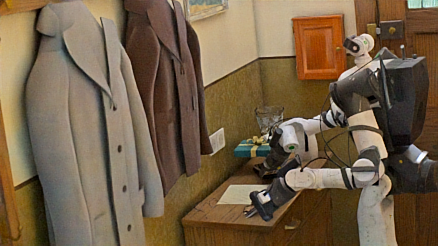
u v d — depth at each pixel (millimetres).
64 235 1948
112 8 2443
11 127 1963
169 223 2753
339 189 3575
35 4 2013
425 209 3362
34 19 2069
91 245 1960
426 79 2477
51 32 1997
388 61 2554
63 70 1939
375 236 2590
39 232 2051
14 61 1985
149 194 2280
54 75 1928
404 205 3412
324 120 2875
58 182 1924
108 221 2049
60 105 1912
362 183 2294
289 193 2462
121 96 2124
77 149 1964
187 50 2585
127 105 2177
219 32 3235
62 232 1952
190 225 2773
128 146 2148
